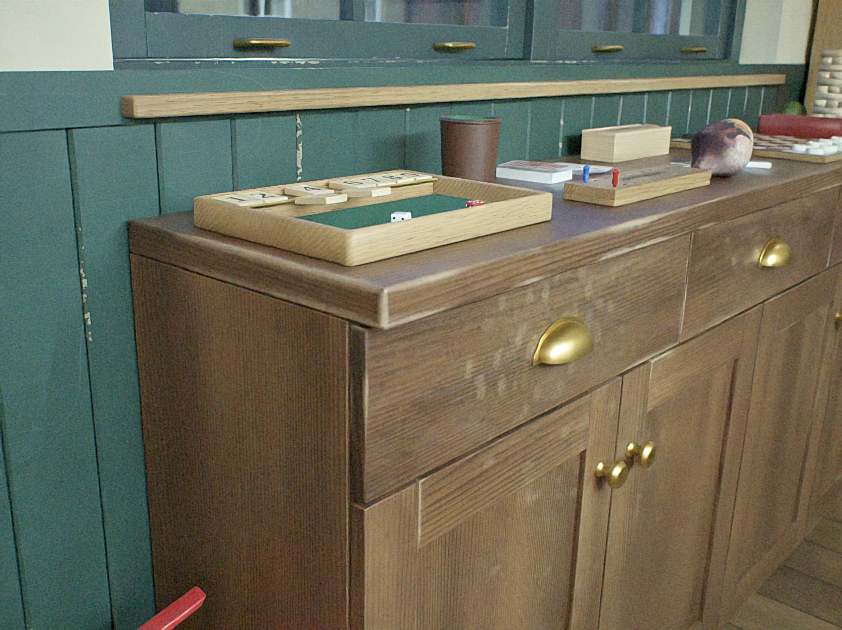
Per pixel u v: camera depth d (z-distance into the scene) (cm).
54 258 85.3
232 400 83.9
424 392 77.3
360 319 69.7
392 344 72.6
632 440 111.9
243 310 79.7
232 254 79.0
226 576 91.3
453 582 89.0
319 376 74.5
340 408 73.6
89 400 91.4
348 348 71.6
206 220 84.9
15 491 87.4
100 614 98.2
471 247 81.3
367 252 74.1
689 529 136.6
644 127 152.7
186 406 89.6
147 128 89.7
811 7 217.7
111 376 92.8
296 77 101.6
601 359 100.8
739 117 199.6
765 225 130.7
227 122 96.7
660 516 126.5
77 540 94.0
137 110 85.1
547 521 101.2
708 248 116.8
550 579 104.9
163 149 91.5
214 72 93.3
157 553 100.3
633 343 106.1
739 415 140.1
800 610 179.0
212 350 84.3
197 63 102.0
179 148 92.9
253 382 81.0
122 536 98.2
